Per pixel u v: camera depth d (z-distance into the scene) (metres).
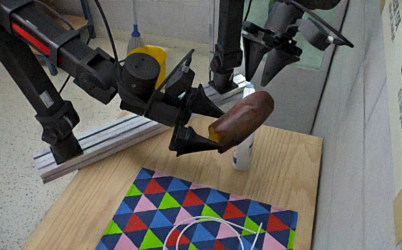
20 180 1.962
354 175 0.512
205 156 0.949
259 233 0.783
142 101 0.613
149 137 1.003
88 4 2.901
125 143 0.965
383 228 0.335
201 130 1.020
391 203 0.328
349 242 0.454
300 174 0.901
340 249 0.497
